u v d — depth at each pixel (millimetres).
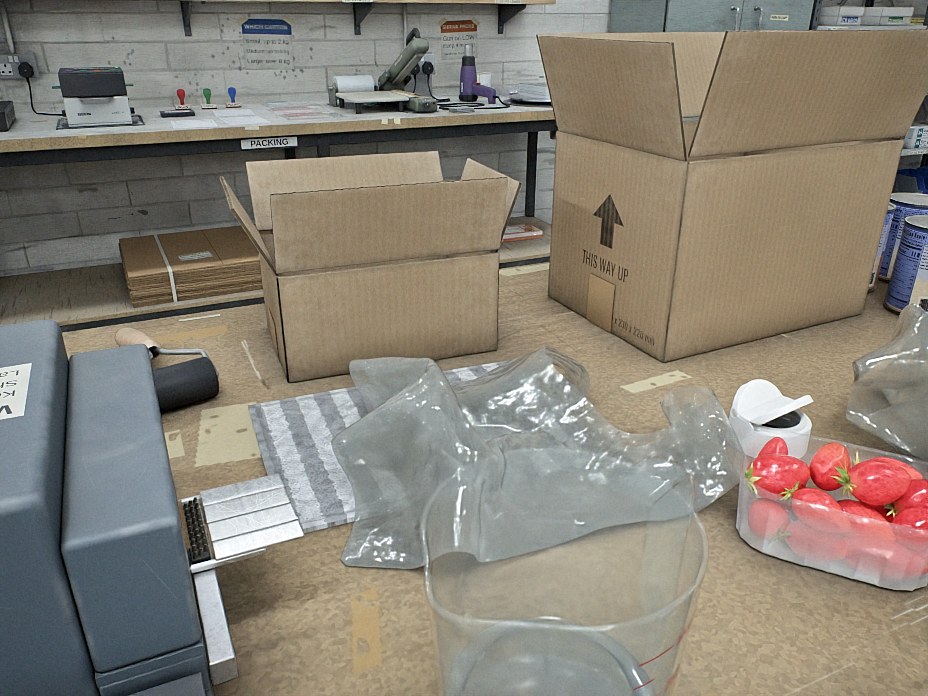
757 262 800
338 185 864
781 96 710
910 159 5277
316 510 551
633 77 717
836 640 445
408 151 3672
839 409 705
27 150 2352
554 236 935
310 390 734
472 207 731
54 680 313
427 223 724
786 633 450
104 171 3135
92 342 836
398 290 749
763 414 611
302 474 593
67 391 417
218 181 3345
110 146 2475
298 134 2687
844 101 754
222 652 350
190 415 687
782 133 741
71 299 2810
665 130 713
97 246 3234
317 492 572
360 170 874
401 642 442
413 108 2955
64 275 3062
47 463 307
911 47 751
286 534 419
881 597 478
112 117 2570
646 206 770
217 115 2856
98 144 2429
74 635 310
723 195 741
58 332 432
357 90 3162
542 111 3069
